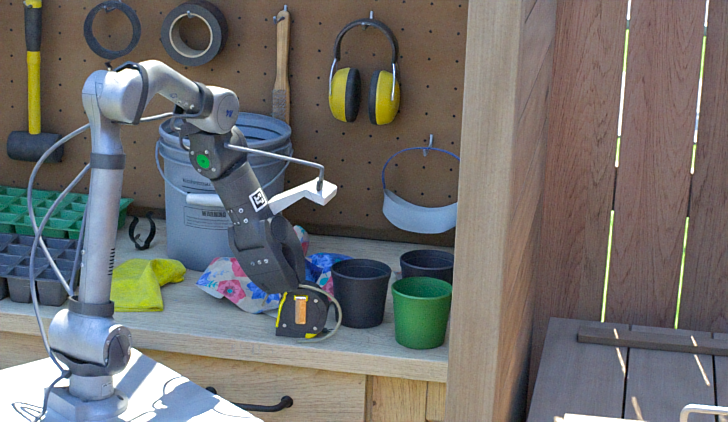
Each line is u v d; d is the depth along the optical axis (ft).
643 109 9.476
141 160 9.823
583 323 9.620
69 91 9.784
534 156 8.343
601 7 9.349
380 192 9.586
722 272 9.666
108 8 9.581
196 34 9.522
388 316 8.502
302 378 8.207
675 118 9.454
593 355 9.124
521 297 8.349
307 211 9.710
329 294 8.045
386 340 8.168
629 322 9.875
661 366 8.992
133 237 9.320
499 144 6.828
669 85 9.404
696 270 9.695
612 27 9.371
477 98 6.788
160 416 7.301
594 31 9.398
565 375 8.824
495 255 6.974
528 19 7.078
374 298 8.264
